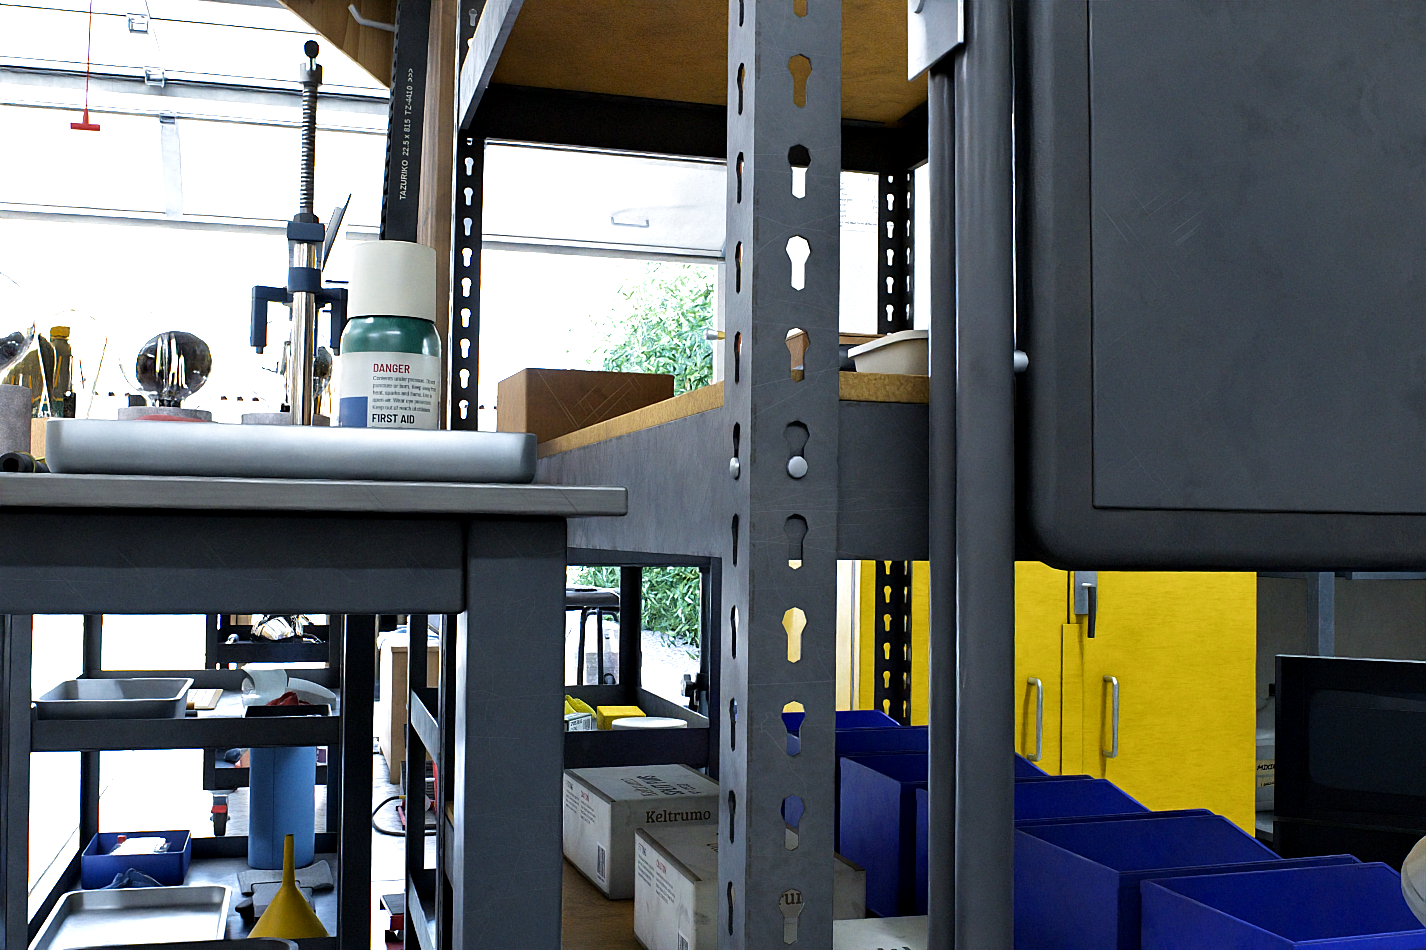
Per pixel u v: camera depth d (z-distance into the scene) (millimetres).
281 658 3796
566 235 6308
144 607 527
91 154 5556
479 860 555
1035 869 953
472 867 554
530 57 1650
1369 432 572
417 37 1038
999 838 519
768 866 568
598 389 1559
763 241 575
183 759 4989
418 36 1039
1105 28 545
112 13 4379
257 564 539
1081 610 2807
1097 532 535
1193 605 2886
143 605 527
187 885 2454
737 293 593
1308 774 1424
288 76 5002
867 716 1652
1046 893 939
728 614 595
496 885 556
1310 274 567
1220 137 558
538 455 1101
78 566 521
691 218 6348
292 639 3848
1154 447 542
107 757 4996
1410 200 584
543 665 564
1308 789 1423
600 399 1560
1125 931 858
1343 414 568
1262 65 565
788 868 570
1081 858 898
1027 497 536
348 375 915
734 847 580
